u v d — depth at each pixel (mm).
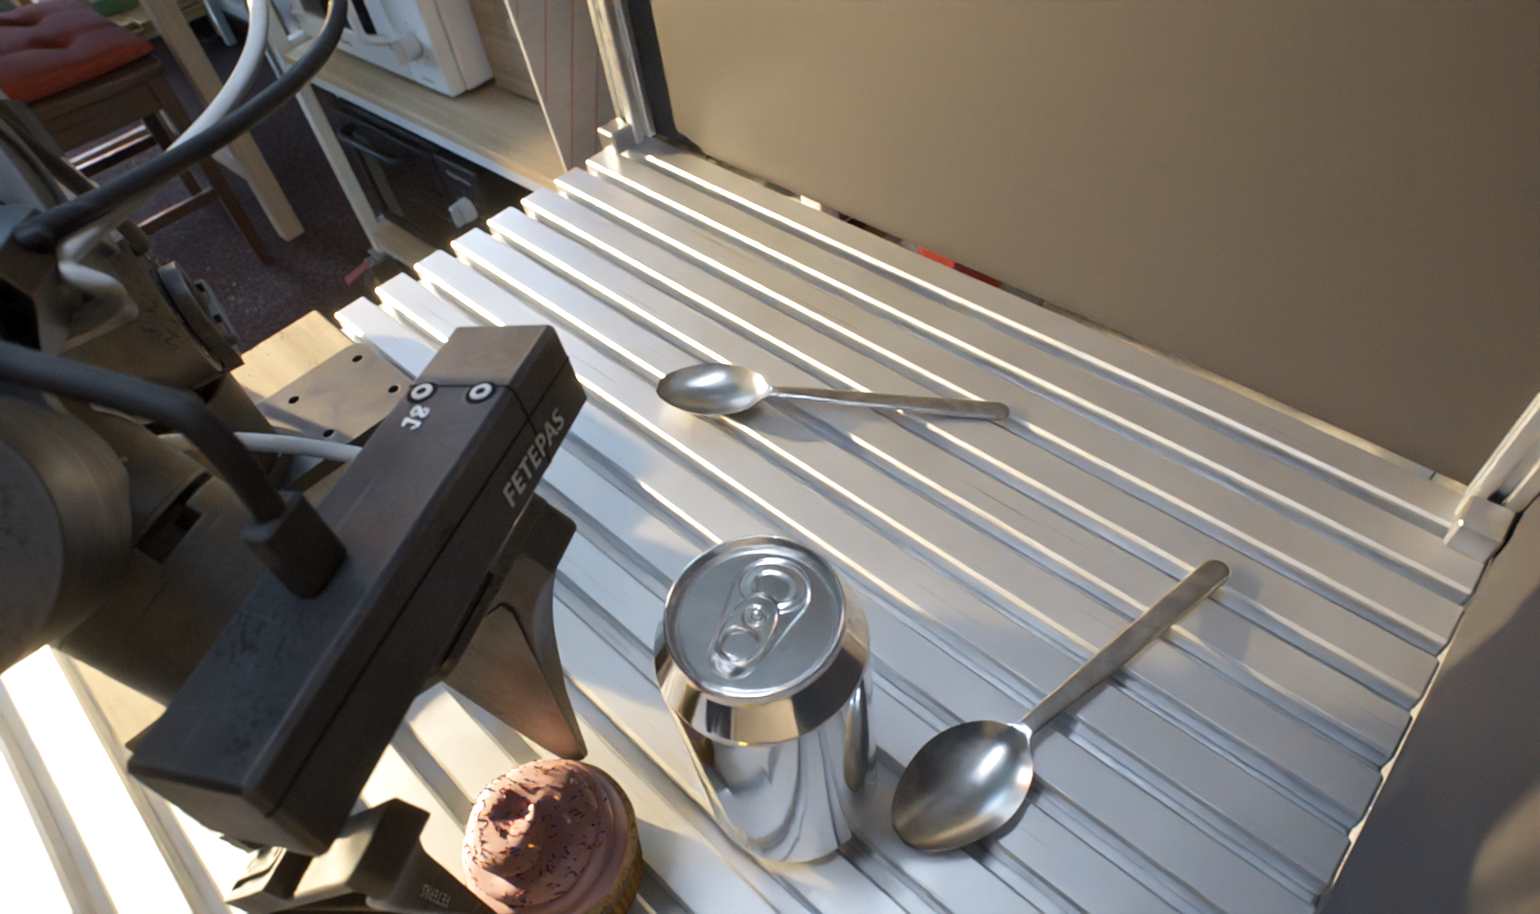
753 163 633
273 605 173
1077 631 384
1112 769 345
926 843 327
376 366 505
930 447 459
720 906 327
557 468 477
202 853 359
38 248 195
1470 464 402
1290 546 400
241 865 354
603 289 575
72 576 162
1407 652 361
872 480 449
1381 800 315
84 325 212
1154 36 386
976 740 352
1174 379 473
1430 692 344
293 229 2006
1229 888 313
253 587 228
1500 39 305
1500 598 323
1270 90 366
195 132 242
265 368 530
